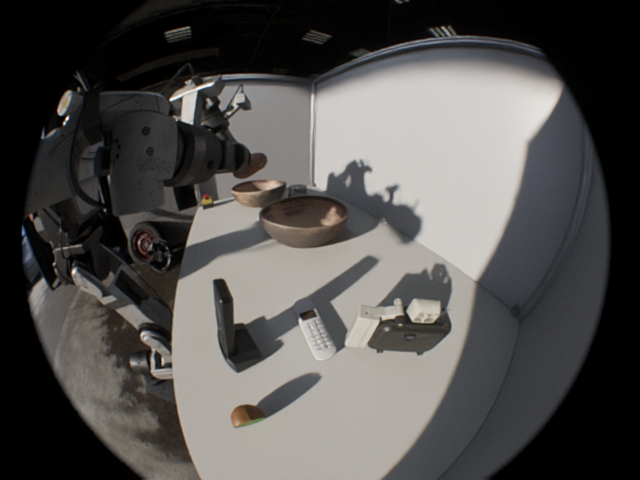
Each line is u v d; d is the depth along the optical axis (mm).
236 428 148
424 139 498
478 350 239
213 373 229
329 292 435
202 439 108
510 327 252
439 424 132
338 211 706
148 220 1456
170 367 489
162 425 311
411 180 613
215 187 1015
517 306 279
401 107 521
